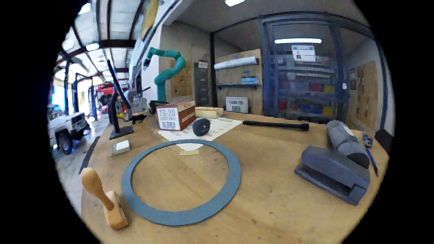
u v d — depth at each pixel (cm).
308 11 66.6
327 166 8.6
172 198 10.8
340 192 5.3
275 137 27.9
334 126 18.4
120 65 729.3
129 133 31.8
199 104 196.0
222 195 11.6
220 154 22.1
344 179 5.4
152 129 37.5
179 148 24.6
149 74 169.2
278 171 15.2
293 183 11.8
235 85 168.0
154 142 27.0
